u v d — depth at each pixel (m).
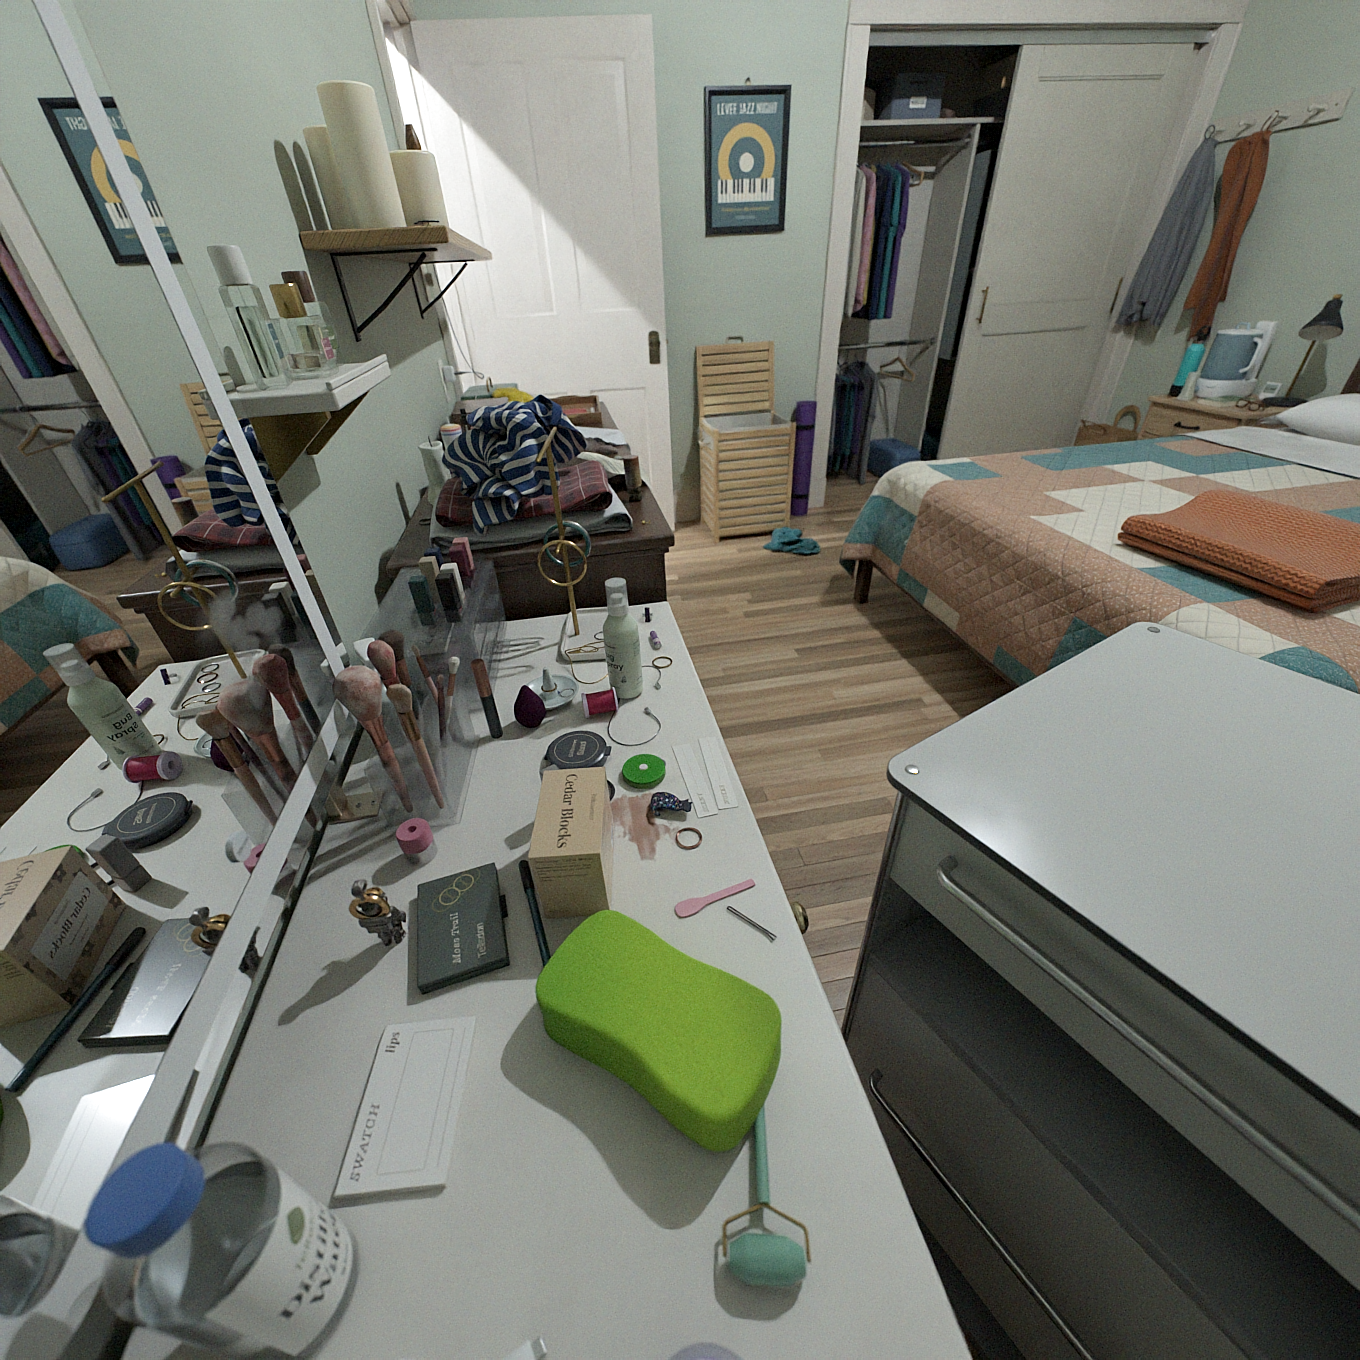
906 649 2.272
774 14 2.433
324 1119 0.417
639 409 3.015
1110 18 2.619
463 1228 0.366
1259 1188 0.366
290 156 0.878
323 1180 0.389
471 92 2.307
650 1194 0.375
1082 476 2.025
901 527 2.175
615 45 2.278
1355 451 2.073
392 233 0.882
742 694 2.081
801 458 3.344
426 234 0.889
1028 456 2.236
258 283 0.721
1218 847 0.420
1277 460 2.070
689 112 2.552
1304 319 2.644
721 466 3.015
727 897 0.549
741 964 0.496
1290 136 2.602
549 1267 0.349
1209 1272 0.437
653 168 2.494
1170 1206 0.468
